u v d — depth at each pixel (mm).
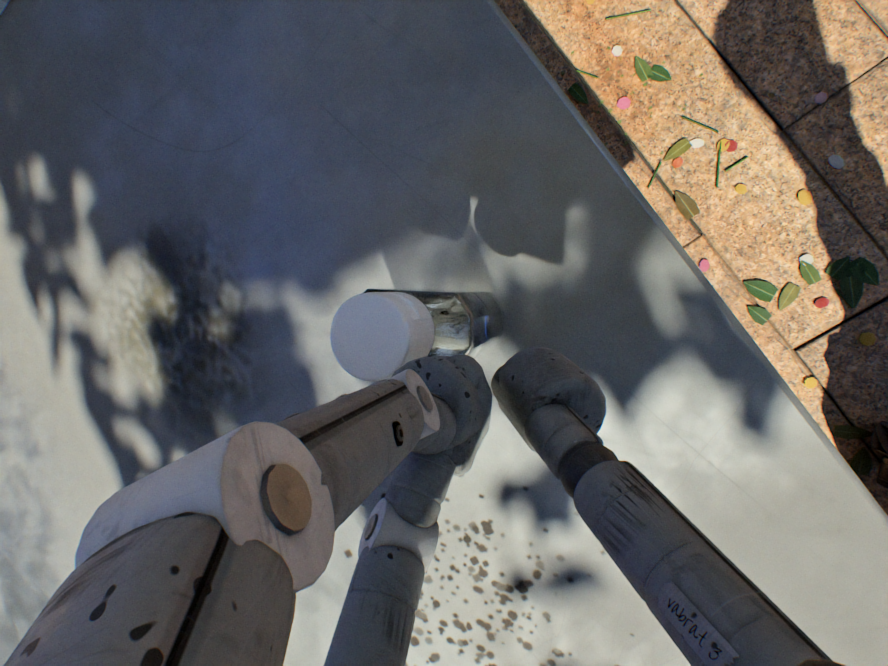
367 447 57
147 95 249
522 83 193
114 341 266
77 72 262
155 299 256
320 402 230
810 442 171
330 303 225
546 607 204
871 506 167
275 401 237
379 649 82
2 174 284
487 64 196
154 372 259
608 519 83
